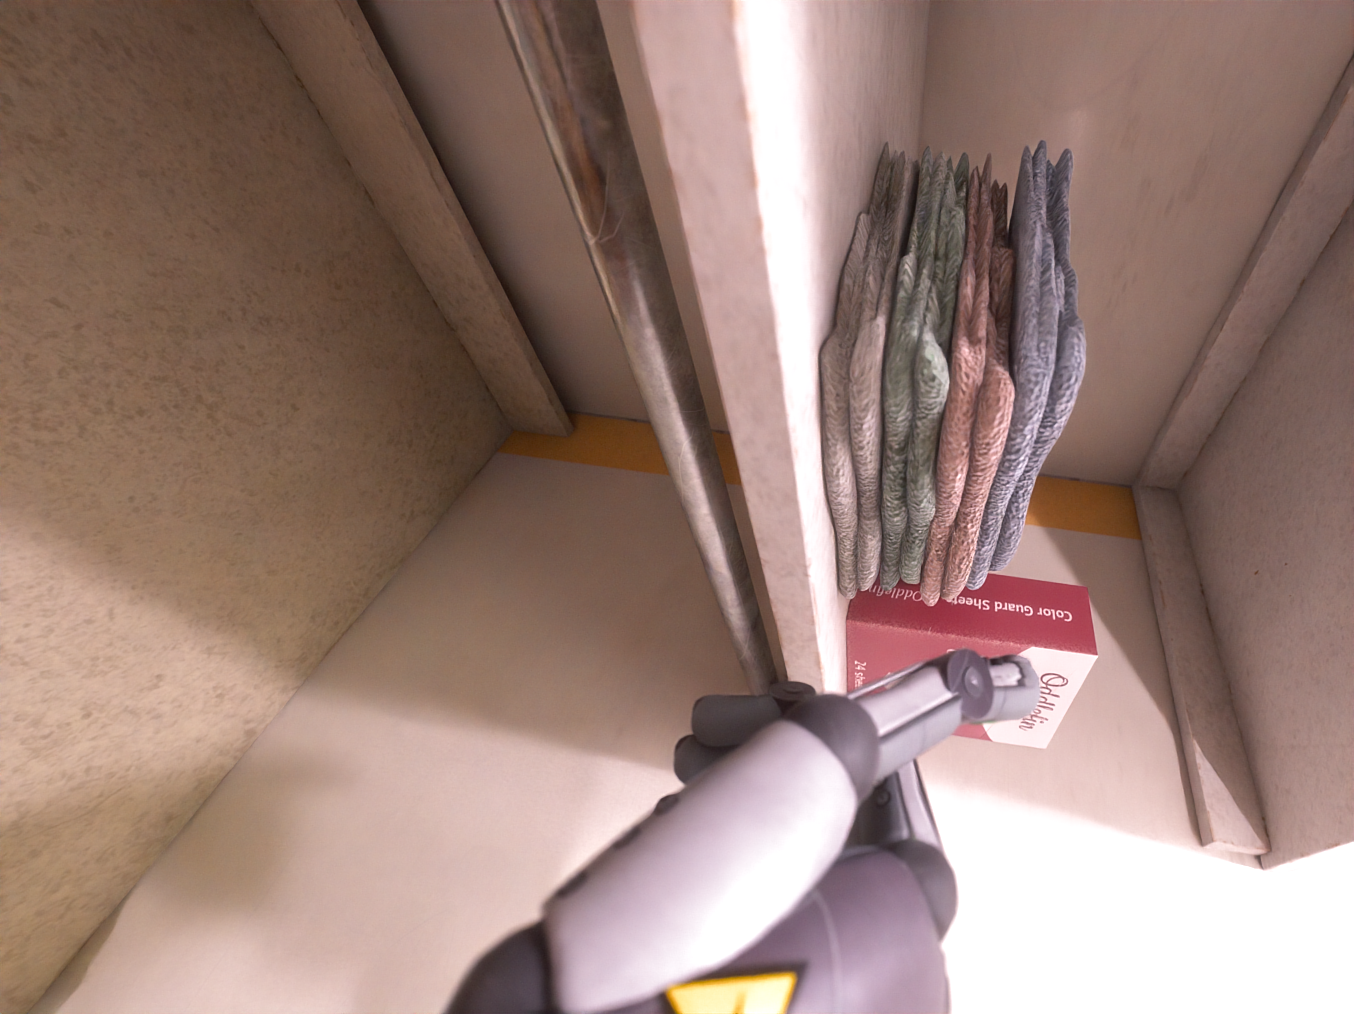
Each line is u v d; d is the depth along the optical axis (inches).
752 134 3.81
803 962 2.86
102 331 13.03
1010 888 16.11
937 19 15.04
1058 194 8.53
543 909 2.78
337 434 18.44
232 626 16.22
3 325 11.65
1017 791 17.78
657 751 17.80
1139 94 15.72
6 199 11.50
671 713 18.58
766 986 2.70
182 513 14.82
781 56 4.11
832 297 6.92
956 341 6.47
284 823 15.91
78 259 12.54
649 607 20.98
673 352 8.47
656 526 23.36
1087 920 15.75
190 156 14.15
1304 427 17.31
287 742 17.24
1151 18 14.53
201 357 14.83
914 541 9.21
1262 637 18.13
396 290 19.83
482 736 17.73
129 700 14.24
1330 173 15.92
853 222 7.71
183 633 15.14
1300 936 15.86
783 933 2.94
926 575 9.73
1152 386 22.64
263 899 14.82
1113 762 18.55
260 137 15.51
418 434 21.35
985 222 7.76
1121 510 25.72
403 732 17.65
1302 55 14.72
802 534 7.07
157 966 13.86
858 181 7.71
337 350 18.14
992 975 14.85
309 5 14.84
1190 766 18.29
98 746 13.78
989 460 7.09
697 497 10.64
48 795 13.06
